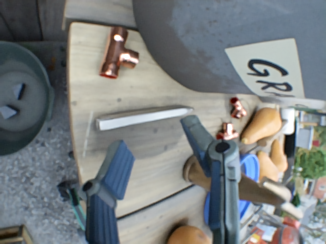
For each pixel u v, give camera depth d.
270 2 0.053
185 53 0.121
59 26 0.501
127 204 0.155
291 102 0.294
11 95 0.566
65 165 0.777
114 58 0.117
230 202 0.052
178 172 0.198
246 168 0.330
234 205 0.051
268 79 0.095
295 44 0.060
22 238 0.506
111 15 0.124
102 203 0.077
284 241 1.776
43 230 0.677
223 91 0.160
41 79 0.558
